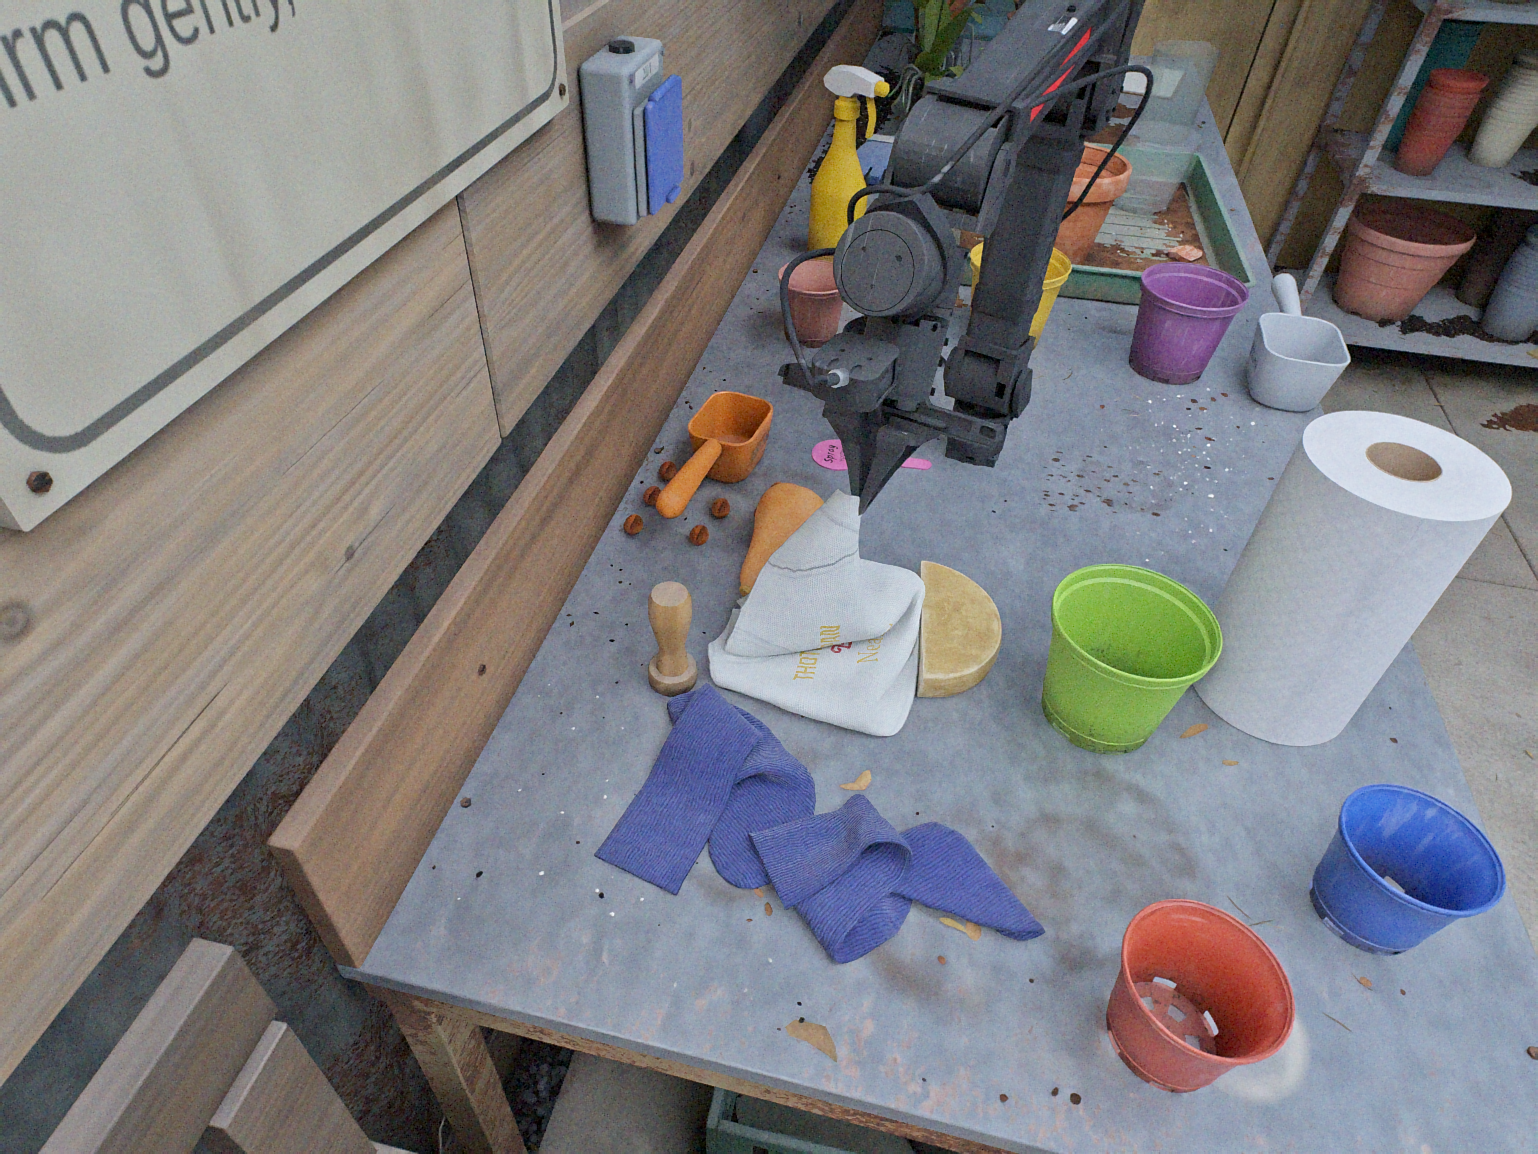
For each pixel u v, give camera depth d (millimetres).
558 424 1115
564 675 775
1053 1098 554
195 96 368
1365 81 2797
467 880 639
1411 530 605
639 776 705
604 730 735
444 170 546
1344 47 2755
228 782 480
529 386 747
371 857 579
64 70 316
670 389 1044
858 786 706
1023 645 820
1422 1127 553
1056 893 649
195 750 453
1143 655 766
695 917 626
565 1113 1136
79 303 335
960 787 709
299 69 419
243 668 475
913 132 610
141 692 414
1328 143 2749
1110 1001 580
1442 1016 600
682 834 666
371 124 474
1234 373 1177
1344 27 2725
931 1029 579
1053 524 945
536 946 608
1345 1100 561
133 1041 418
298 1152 527
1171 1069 534
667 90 767
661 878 641
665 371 1012
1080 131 792
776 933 620
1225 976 569
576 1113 1136
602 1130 1124
